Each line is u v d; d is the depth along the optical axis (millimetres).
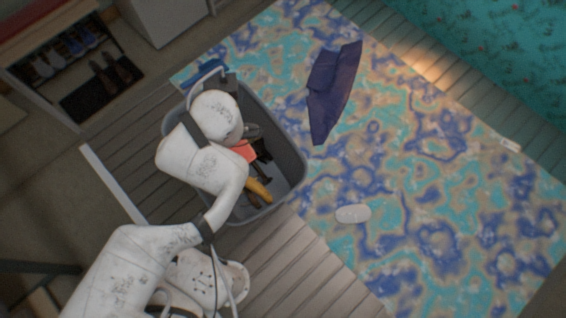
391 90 1156
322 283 949
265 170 1055
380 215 1002
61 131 2108
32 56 2119
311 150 1082
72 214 1914
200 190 819
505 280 928
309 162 1068
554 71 978
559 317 1666
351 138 1094
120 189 1054
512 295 914
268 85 1175
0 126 2064
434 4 1135
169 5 2077
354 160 1067
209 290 644
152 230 410
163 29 2174
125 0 1944
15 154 2058
